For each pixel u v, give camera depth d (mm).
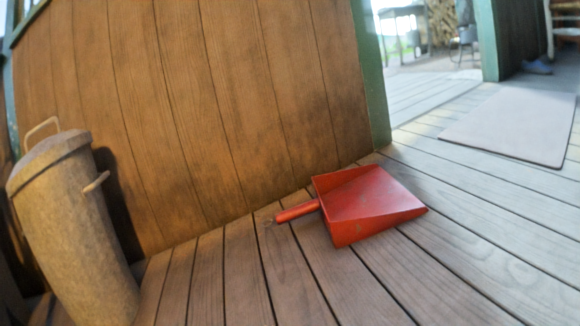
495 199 398
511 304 209
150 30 427
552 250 235
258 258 442
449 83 1451
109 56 374
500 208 371
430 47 3462
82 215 218
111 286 249
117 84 398
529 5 1426
